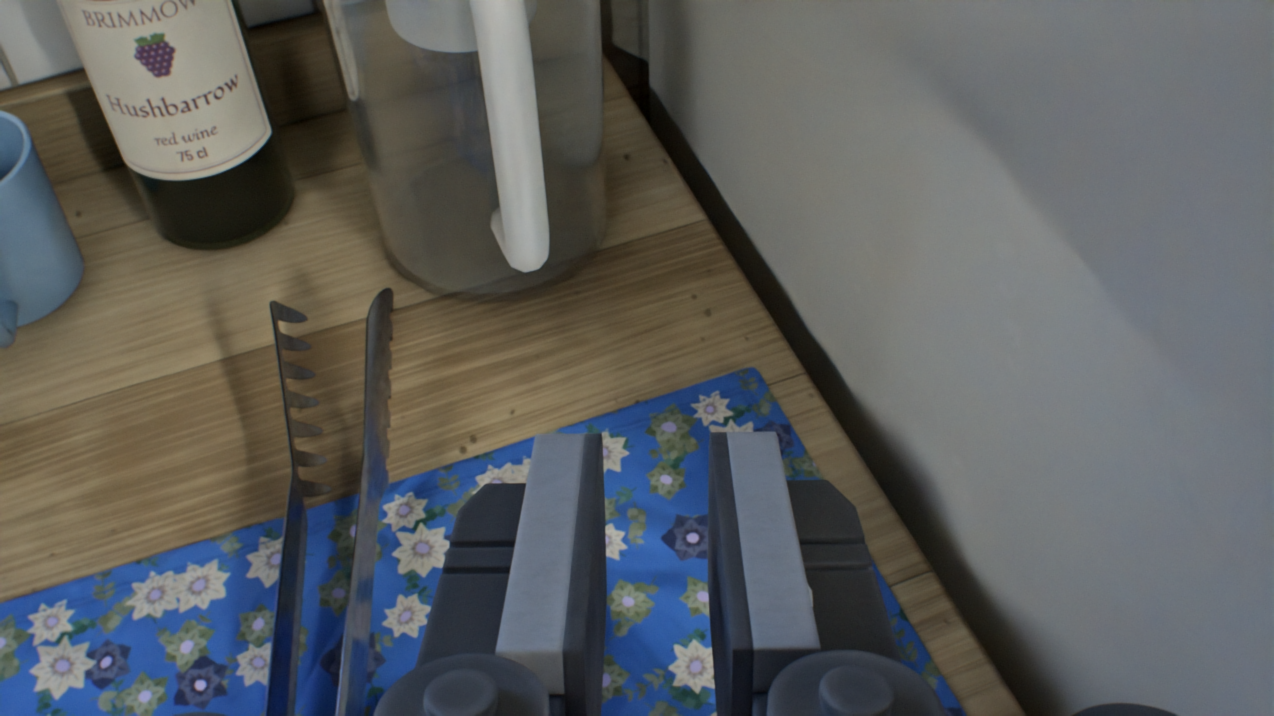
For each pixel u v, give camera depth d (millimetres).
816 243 542
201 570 472
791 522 104
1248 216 289
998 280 406
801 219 550
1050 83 347
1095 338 364
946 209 424
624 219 602
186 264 584
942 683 439
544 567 98
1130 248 335
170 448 512
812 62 491
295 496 464
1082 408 381
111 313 563
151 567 473
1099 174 339
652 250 588
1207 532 340
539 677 89
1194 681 366
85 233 599
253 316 561
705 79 614
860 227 494
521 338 551
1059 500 411
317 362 542
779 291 604
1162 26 297
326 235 596
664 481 497
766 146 564
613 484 497
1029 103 360
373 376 470
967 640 451
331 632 454
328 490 495
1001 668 493
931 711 81
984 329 424
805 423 517
